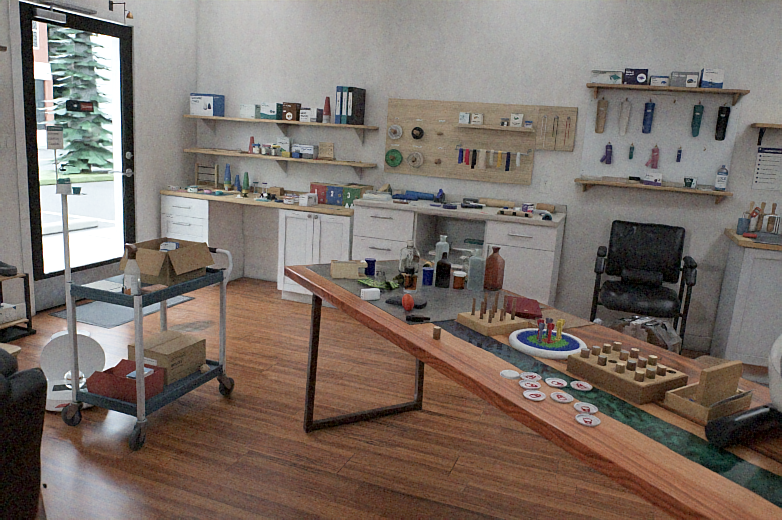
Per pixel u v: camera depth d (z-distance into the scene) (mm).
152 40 4993
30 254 4184
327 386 3438
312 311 2797
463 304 2442
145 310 4543
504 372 1754
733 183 4195
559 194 4623
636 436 1423
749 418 1417
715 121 4153
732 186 4200
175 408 3052
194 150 5398
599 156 4459
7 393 1093
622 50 4296
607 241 4560
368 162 5125
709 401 1566
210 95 5300
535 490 2541
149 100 5058
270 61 5281
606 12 4288
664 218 4392
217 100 5359
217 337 4096
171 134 5362
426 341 1988
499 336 2085
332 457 2697
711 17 4066
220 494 2371
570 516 2375
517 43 4538
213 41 5446
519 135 4631
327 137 5217
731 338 3851
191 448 2690
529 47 4513
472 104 4715
